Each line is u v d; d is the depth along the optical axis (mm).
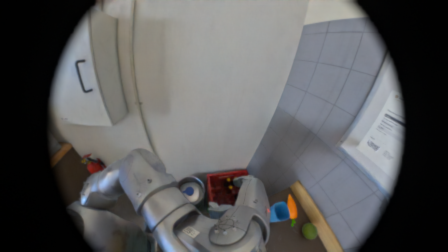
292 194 380
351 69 171
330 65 243
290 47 371
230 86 440
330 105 269
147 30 217
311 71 332
